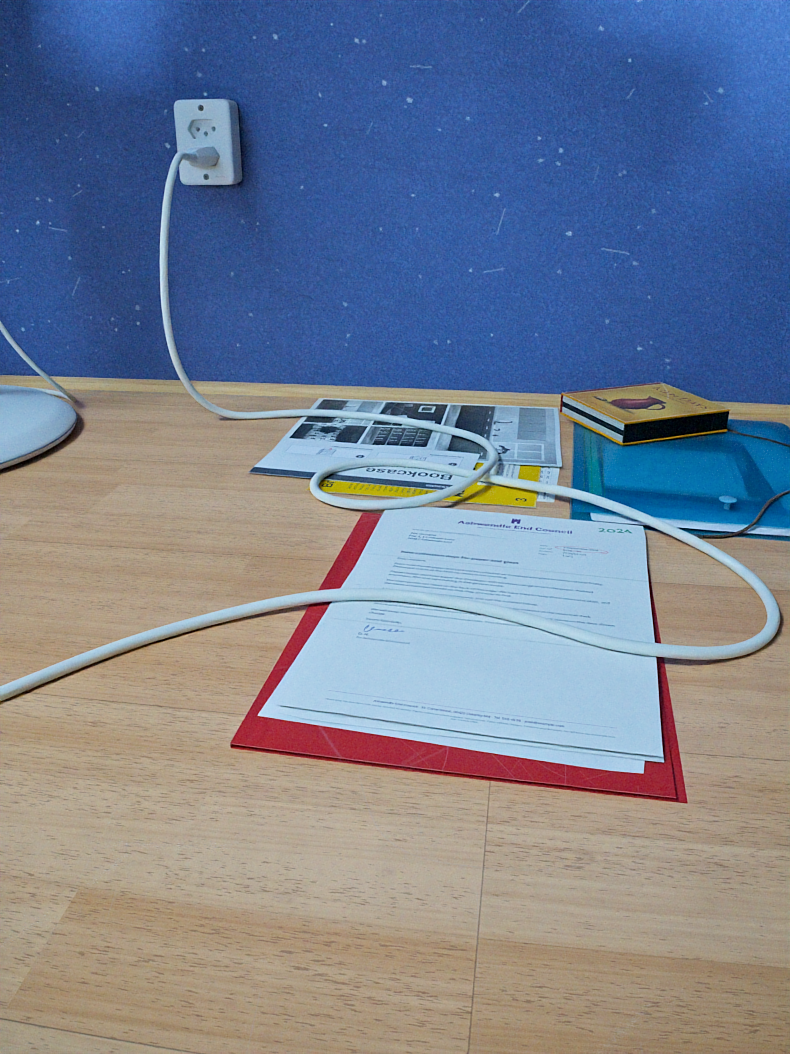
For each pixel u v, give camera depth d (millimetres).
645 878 361
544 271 967
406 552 643
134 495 762
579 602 573
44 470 821
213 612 554
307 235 988
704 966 320
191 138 929
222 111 913
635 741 436
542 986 314
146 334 1067
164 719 464
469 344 1015
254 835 385
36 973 316
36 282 1058
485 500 746
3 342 1099
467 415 981
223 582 610
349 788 414
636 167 908
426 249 976
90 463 839
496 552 643
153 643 535
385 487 775
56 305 1068
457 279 985
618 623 547
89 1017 300
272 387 1064
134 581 611
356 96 918
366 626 543
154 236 1014
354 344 1035
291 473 804
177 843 380
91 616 565
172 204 995
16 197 1016
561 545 654
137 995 309
